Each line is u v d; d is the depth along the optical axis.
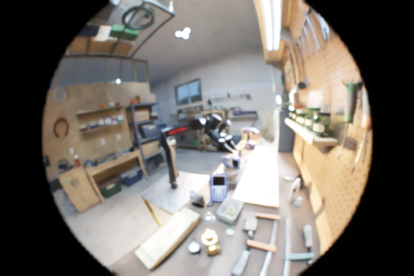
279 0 0.178
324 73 0.228
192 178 0.879
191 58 2.908
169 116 4.810
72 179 0.843
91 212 0.955
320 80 0.275
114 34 0.645
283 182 0.530
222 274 0.156
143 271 0.139
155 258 0.177
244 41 2.037
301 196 0.380
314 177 0.351
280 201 0.405
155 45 1.839
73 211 0.725
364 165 0.070
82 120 1.270
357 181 0.083
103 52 0.838
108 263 0.327
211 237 0.241
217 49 2.484
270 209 0.380
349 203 0.087
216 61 3.042
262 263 0.163
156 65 2.901
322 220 0.179
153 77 3.886
